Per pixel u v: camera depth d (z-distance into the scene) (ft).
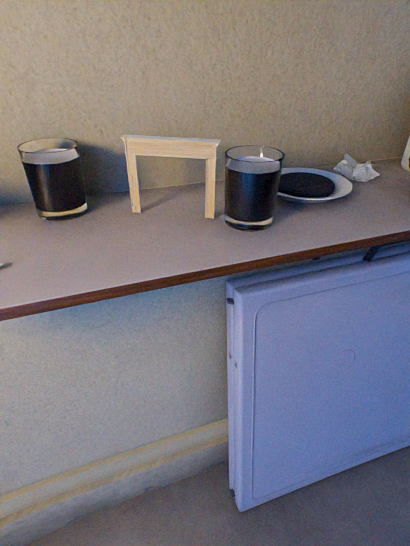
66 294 1.262
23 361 2.464
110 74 1.766
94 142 1.898
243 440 3.074
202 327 2.892
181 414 3.389
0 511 3.111
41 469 3.101
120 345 2.689
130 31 1.706
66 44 1.650
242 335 2.618
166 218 1.786
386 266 2.838
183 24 1.765
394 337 3.221
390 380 3.458
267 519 3.478
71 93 1.752
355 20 2.045
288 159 2.354
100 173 1.989
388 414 3.676
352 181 2.240
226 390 3.440
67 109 1.780
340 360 3.097
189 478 3.772
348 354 3.101
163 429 3.411
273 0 1.849
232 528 3.413
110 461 3.317
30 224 1.709
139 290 1.351
